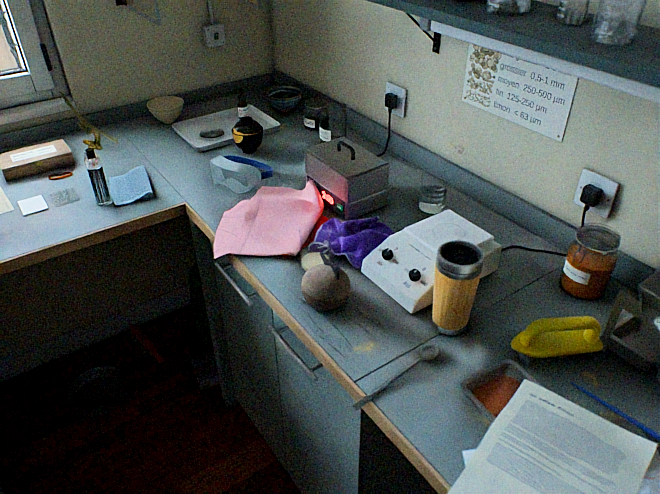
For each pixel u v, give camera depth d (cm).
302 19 189.5
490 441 85.8
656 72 79.4
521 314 111.6
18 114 172.8
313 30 186.3
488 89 133.2
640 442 84.3
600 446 84.5
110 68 182.9
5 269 128.3
